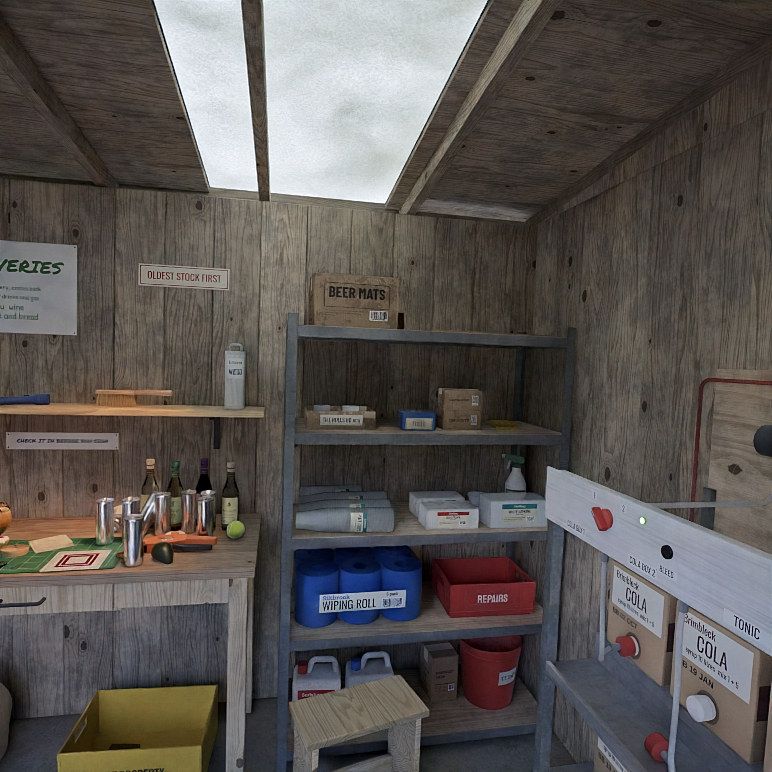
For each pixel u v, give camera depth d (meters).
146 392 2.075
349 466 2.371
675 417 1.580
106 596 1.648
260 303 2.248
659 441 1.645
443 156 1.841
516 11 1.269
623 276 1.839
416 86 1.605
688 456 1.526
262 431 2.285
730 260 1.397
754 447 1.194
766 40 1.319
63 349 2.110
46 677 2.176
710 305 1.460
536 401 2.442
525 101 1.634
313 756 1.509
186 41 1.421
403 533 1.973
